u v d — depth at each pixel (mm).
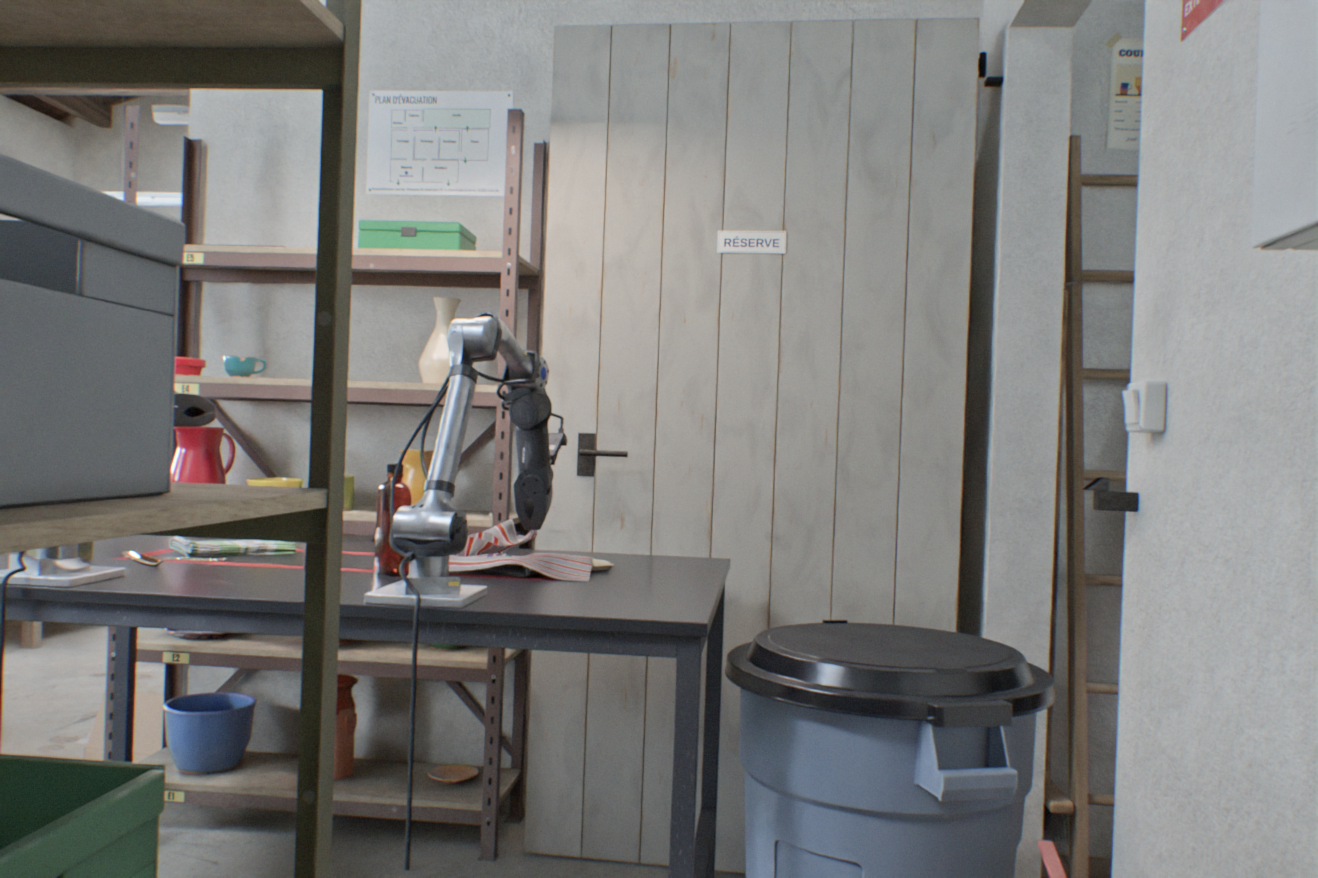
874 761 1716
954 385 2670
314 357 1080
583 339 2807
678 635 1708
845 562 2708
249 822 2997
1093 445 2975
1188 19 1478
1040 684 1831
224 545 2324
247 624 1778
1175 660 1444
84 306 774
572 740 2809
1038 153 2649
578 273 2809
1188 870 1376
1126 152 2967
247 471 3205
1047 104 2647
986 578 2676
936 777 1653
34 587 1805
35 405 726
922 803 1710
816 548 2719
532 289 3106
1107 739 2971
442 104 3148
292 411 3192
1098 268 2974
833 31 2715
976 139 3005
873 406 2699
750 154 2745
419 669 2814
